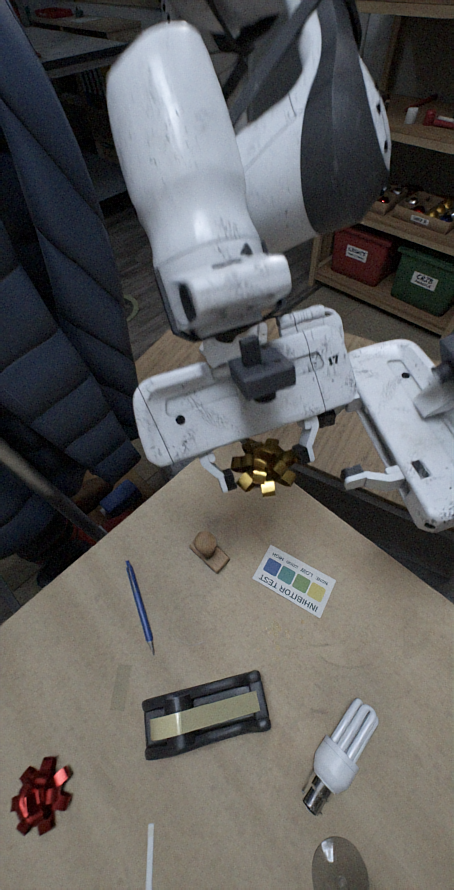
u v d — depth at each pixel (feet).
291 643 1.516
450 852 1.166
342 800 1.243
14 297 1.166
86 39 7.097
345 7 0.799
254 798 1.254
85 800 1.266
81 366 1.509
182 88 0.681
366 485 1.018
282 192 0.871
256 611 1.591
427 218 5.140
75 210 1.144
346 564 1.691
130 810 1.248
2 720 1.403
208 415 0.941
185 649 1.518
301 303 6.865
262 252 0.858
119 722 1.387
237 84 1.630
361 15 5.096
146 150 0.715
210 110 0.712
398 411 1.043
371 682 1.430
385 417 1.039
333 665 1.467
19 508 1.755
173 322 0.867
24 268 1.292
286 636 1.532
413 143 4.577
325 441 2.503
